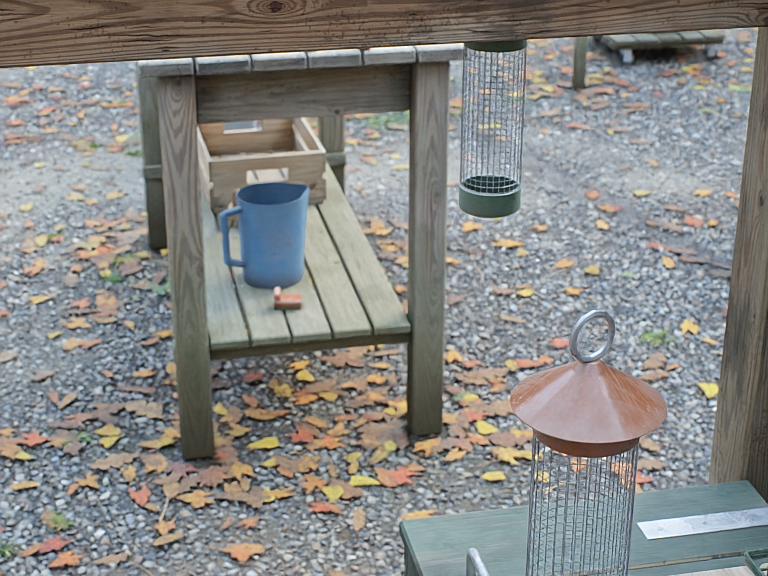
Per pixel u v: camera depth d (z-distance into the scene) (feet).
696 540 5.118
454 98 16.751
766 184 5.107
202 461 9.519
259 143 12.401
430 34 4.633
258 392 10.365
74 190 14.075
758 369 5.328
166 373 10.631
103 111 16.395
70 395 10.273
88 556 8.563
